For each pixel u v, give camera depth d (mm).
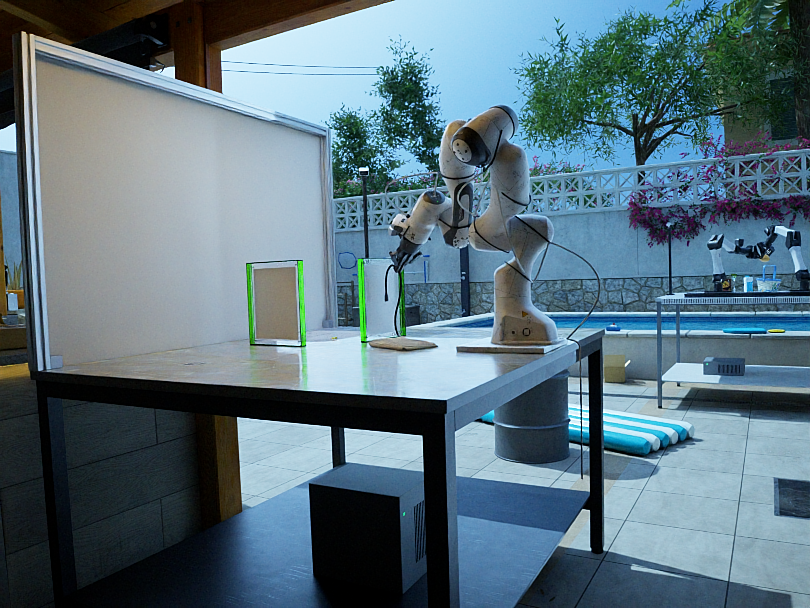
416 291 12342
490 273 11587
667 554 2478
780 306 9274
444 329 2726
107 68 1968
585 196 10707
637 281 10290
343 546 1862
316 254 3015
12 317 3531
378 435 4586
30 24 2997
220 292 2460
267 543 2161
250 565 1993
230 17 2436
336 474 1986
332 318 3068
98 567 2209
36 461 2023
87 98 1951
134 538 2341
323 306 3063
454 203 1941
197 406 1489
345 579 1867
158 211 2198
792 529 2645
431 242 12148
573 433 4165
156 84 2140
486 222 1890
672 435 3981
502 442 3874
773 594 2121
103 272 2004
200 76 2499
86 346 1949
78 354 1925
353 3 2187
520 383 1588
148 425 2403
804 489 3111
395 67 13476
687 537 2627
